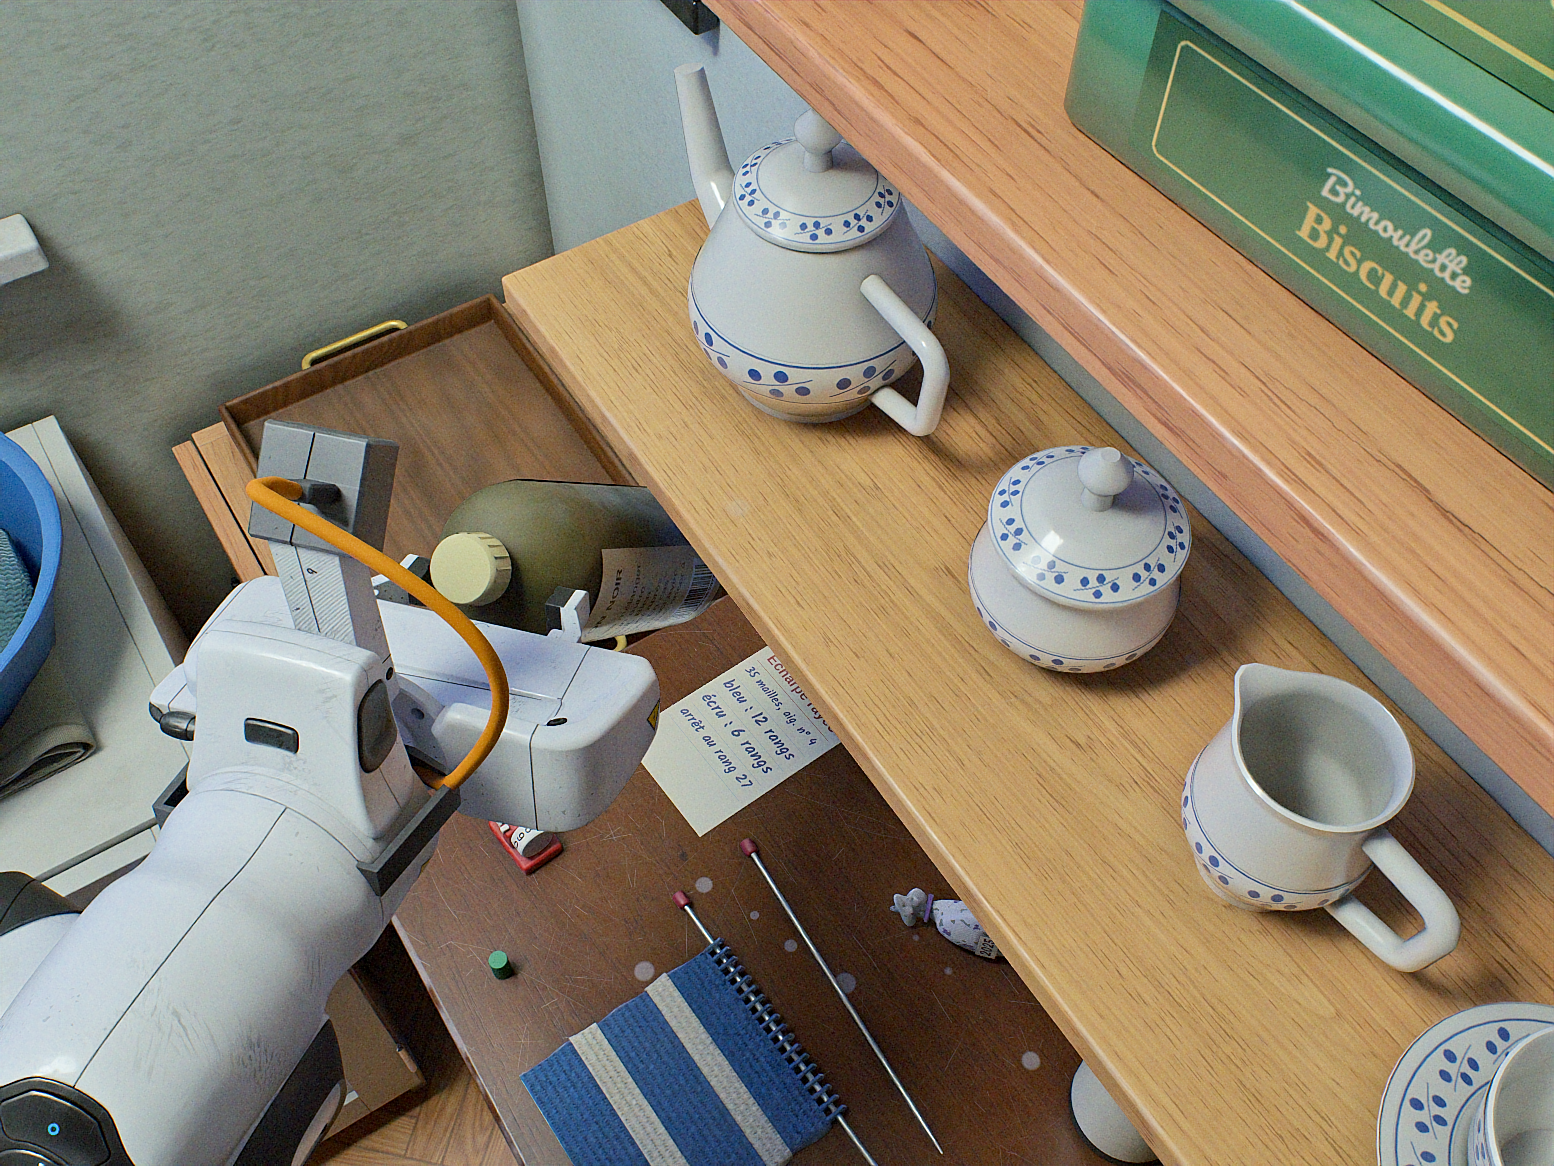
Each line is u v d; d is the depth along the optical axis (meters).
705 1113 0.951
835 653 0.670
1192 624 0.683
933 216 0.391
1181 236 0.365
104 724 1.073
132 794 1.041
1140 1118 0.557
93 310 1.211
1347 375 0.338
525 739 0.564
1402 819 0.626
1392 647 0.311
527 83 1.295
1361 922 0.562
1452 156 0.291
